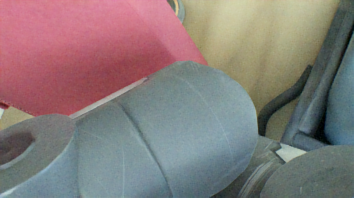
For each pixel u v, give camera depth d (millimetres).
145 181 60
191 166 62
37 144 61
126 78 162
